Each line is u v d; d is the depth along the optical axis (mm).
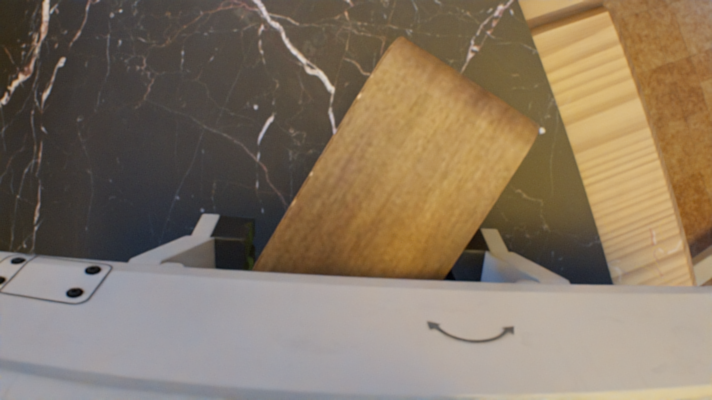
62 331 97
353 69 206
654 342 107
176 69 215
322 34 206
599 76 197
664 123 905
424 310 114
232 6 209
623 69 195
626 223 201
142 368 92
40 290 108
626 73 195
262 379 93
